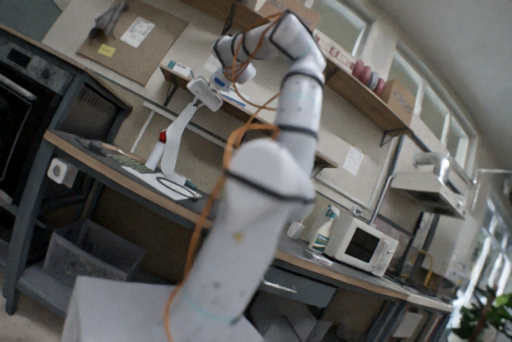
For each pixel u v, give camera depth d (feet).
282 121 1.406
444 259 5.112
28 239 1.834
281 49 1.538
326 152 4.938
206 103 3.177
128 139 3.941
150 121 4.037
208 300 0.988
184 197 2.531
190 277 1.095
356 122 5.134
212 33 4.260
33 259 2.368
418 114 6.259
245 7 3.576
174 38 4.026
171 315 1.067
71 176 2.007
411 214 5.738
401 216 5.622
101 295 1.084
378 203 5.235
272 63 4.590
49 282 2.078
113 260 3.256
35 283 1.891
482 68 4.791
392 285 3.386
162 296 1.451
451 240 5.176
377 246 3.519
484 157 7.096
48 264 2.192
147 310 1.211
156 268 4.111
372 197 5.238
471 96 6.057
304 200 1.221
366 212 5.274
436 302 3.375
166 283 3.868
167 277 4.165
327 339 4.395
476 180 6.888
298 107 1.388
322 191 4.935
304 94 1.411
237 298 1.018
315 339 3.646
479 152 6.938
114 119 3.856
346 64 4.165
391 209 5.503
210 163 4.340
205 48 4.239
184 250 4.247
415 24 5.184
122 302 1.144
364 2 5.244
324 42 4.035
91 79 2.297
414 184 4.522
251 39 1.860
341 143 5.033
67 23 3.437
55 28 3.366
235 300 1.014
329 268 2.575
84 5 3.504
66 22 3.427
